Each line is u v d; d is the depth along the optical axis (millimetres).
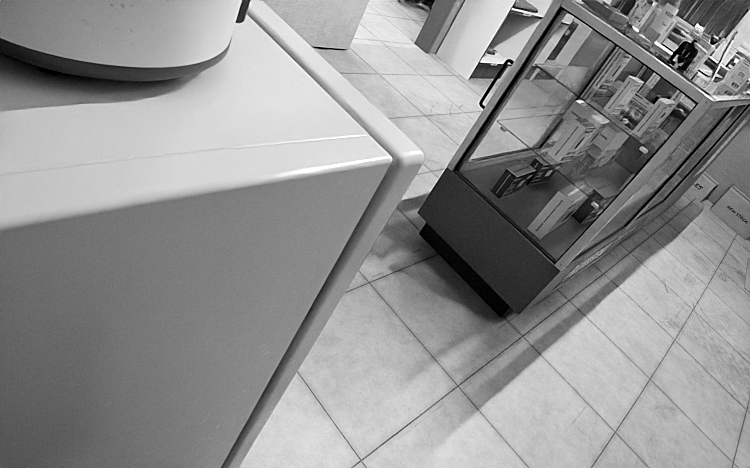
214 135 393
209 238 387
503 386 1514
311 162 422
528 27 3687
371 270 1645
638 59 1290
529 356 1664
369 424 1230
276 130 436
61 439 453
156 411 545
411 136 2511
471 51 3480
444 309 1656
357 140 483
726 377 2102
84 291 337
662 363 1967
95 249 317
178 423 609
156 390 509
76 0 314
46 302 320
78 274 322
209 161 367
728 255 3246
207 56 413
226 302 475
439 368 1458
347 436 1182
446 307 1668
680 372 1975
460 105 3121
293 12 2529
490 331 1673
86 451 503
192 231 368
